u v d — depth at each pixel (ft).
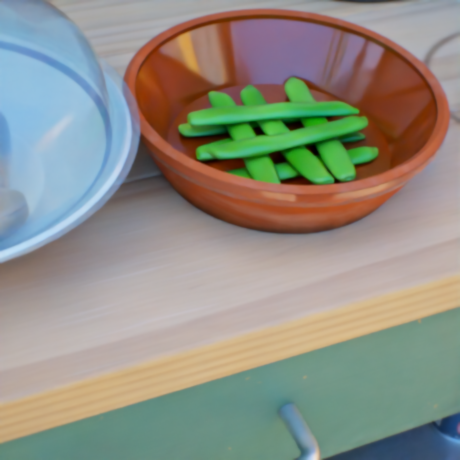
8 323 1.387
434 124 1.604
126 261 1.497
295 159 1.615
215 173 1.439
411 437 2.616
